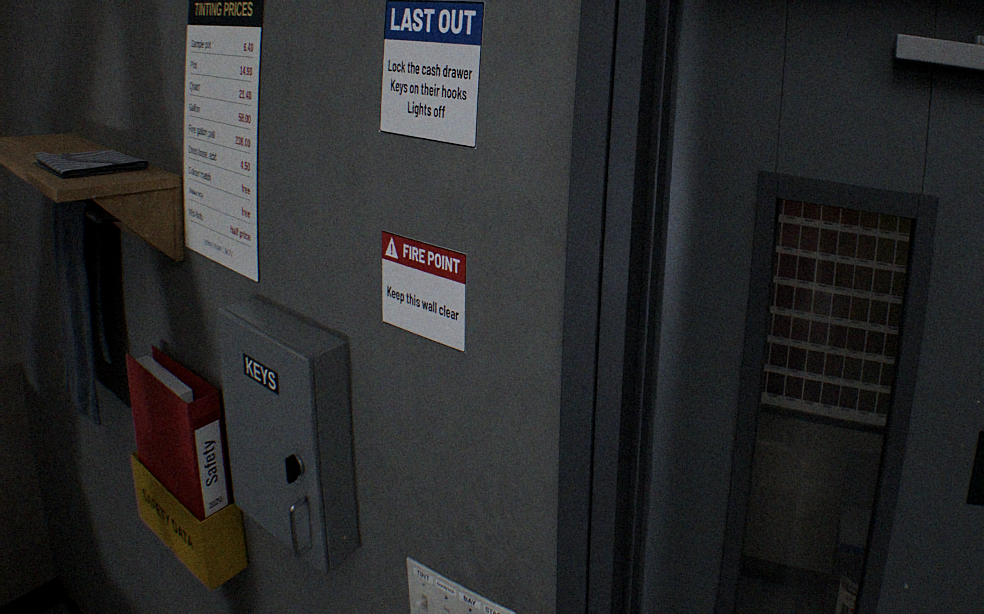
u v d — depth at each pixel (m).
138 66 1.022
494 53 0.730
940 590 0.663
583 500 0.706
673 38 0.732
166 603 1.140
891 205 0.668
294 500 0.787
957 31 0.641
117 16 1.056
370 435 0.828
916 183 0.662
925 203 0.656
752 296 0.720
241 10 0.885
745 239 0.724
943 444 0.660
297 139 0.849
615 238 0.685
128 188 0.850
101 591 1.330
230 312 0.830
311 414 0.760
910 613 0.675
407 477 0.809
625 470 0.726
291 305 0.871
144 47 1.011
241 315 0.827
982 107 0.636
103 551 1.281
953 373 0.655
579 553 0.712
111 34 1.068
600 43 0.675
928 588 0.668
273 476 0.801
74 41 1.152
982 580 0.646
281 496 0.798
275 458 0.795
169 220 0.946
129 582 1.224
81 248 0.984
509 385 0.744
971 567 0.651
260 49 0.870
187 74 0.947
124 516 1.188
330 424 0.797
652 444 0.770
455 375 0.770
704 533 0.754
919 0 0.653
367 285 0.812
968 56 0.612
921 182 0.660
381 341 0.809
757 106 0.713
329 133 0.825
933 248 0.658
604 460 0.701
